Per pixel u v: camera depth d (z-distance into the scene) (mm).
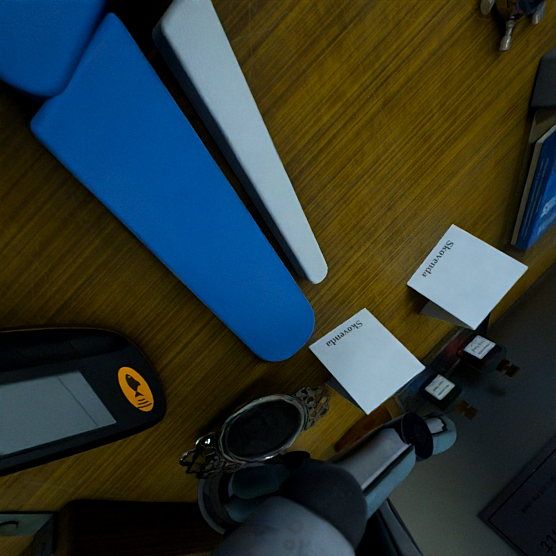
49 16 54
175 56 73
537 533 308
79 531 150
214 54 75
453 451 384
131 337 128
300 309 138
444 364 400
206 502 208
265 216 117
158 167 77
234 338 162
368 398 191
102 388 112
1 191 82
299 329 146
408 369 199
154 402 132
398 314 253
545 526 308
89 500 169
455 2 125
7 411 97
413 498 382
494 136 191
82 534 150
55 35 55
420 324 290
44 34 55
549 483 321
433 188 185
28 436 106
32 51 55
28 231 90
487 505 341
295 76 107
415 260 220
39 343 93
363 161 144
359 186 152
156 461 183
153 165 76
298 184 132
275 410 228
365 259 187
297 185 132
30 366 93
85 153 67
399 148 152
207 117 86
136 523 180
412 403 418
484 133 183
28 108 76
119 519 173
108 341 106
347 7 104
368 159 145
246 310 120
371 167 149
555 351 378
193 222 89
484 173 207
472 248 216
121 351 110
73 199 92
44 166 84
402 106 139
